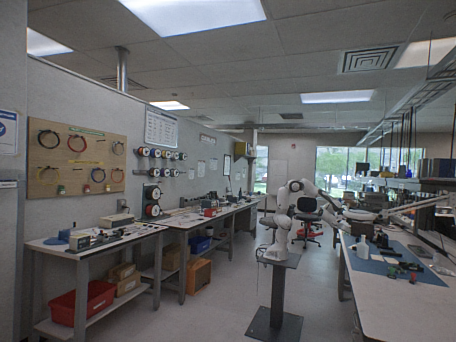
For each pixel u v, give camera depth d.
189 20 2.035
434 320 0.940
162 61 2.861
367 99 3.836
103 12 2.011
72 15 2.084
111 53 2.734
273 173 7.638
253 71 3.009
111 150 2.153
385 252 1.683
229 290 2.579
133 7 1.916
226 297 2.434
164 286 2.322
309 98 3.950
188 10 1.908
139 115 2.469
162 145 2.827
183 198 3.238
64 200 1.809
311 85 3.375
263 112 5.069
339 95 3.719
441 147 6.138
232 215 3.391
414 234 2.336
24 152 1.491
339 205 1.899
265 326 1.990
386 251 1.697
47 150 1.668
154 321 1.999
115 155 2.197
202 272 2.548
